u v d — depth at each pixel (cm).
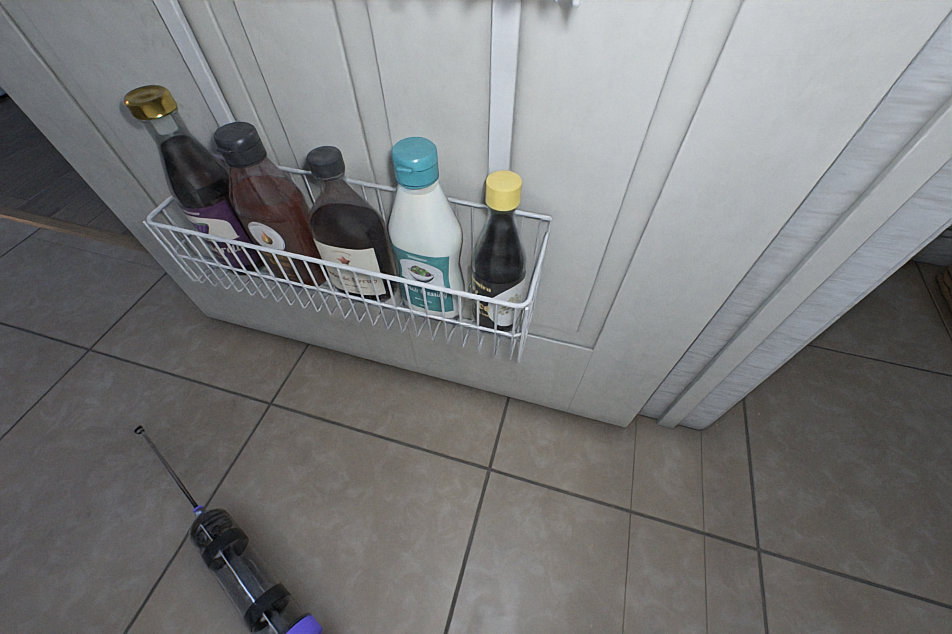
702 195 37.8
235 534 64.2
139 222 70.0
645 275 47.2
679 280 46.4
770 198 36.3
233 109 45.7
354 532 68.8
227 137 38.5
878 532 68.6
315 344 88.8
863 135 34.1
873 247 41.3
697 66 30.6
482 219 47.8
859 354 89.0
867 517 69.9
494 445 77.7
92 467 75.3
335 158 37.8
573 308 55.6
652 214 40.9
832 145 31.7
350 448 77.2
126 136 54.2
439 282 44.8
